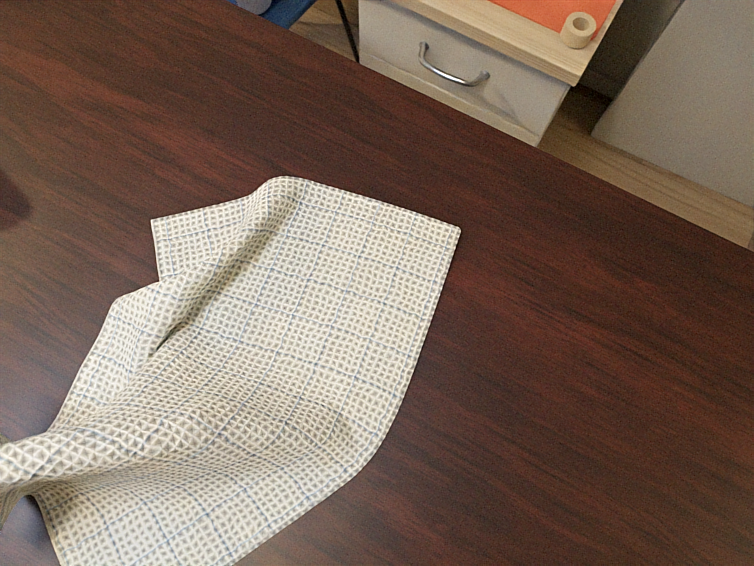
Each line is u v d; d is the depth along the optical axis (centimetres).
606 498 49.5
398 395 51.5
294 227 56.2
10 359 52.0
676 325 54.4
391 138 59.9
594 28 81.3
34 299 53.8
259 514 48.2
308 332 53.1
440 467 50.0
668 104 140.4
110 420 40.0
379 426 50.6
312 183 57.3
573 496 49.5
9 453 36.5
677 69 130.2
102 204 56.9
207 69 62.1
